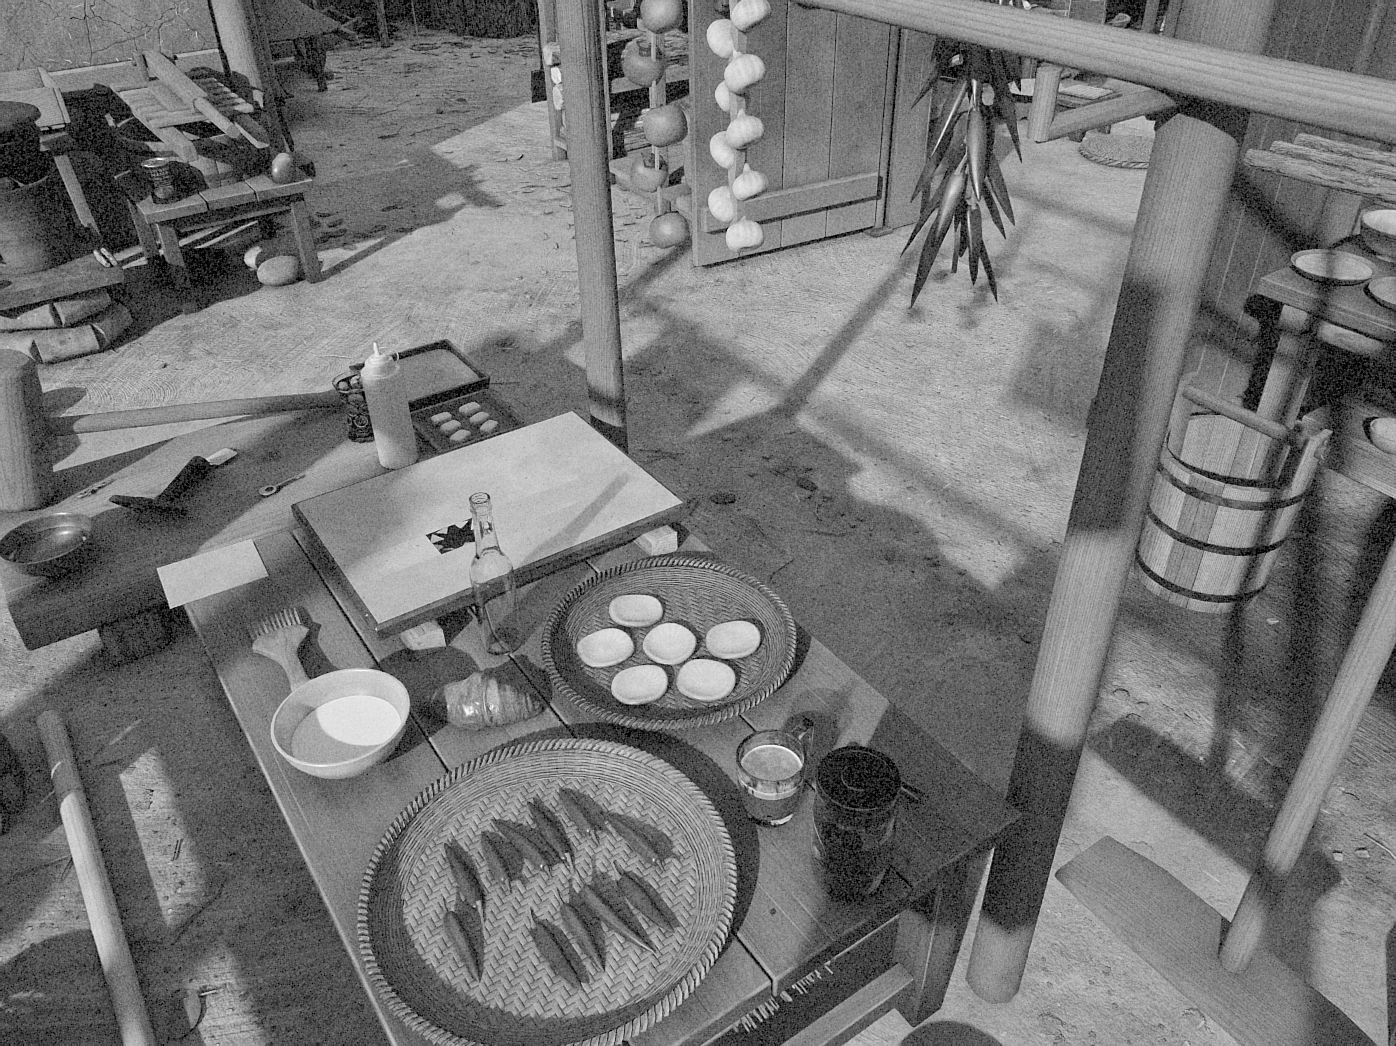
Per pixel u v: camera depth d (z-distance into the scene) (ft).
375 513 5.447
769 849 3.998
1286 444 7.000
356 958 3.671
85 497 7.294
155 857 5.706
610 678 4.705
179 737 6.396
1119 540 3.448
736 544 7.819
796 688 4.670
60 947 5.287
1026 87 15.756
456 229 12.999
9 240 9.777
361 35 21.815
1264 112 2.407
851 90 11.478
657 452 8.848
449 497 5.549
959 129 12.799
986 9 2.927
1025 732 4.078
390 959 3.619
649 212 13.338
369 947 3.584
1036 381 9.688
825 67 11.190
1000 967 4.783
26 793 6.074
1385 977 5.026
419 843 4.014
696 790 4.091
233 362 10.294
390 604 4.867
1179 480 6.749
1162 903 4.342
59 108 10.669
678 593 5.163
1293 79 2.320
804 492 8.339
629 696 4.590
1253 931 3.942
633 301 11.235
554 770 4.284
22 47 11.360
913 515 8.066
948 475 8.491
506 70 19.254
